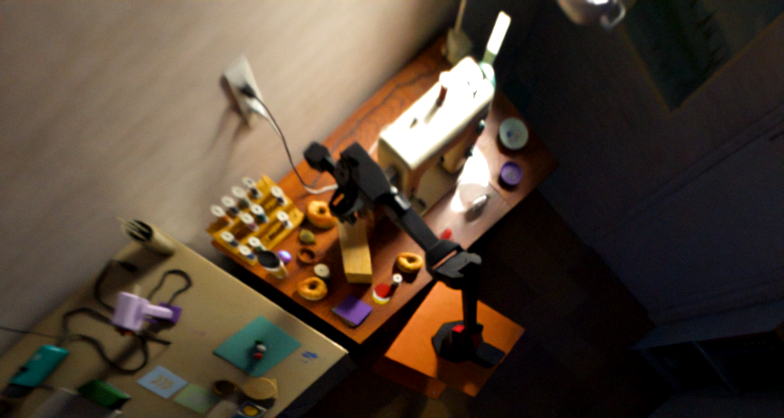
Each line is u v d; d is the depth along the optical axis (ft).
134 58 1.419
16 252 1.698
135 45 1.388
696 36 2.895
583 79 3.656
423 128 2.129
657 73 3.258
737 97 3.096
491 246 5.411
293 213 2.637
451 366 3.277
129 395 2.326
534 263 5.684
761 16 2.605
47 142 1.436
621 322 6.497
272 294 4.223
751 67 2.879
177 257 2.163
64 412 2.237
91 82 1.382
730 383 5.894
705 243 4.596
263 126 2.145
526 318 5.951
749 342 4.833
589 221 5.354
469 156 2.638
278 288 2.799
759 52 2.779
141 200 1.955
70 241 1.850
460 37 2.479
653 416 7.308
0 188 1.447
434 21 2.472
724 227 4.255
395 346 3.075
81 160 1.579
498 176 2.981
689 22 2.844
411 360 3.154
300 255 2.768
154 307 2.049
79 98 1.396
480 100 2.172
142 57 1.435
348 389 5.508
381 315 3.080
